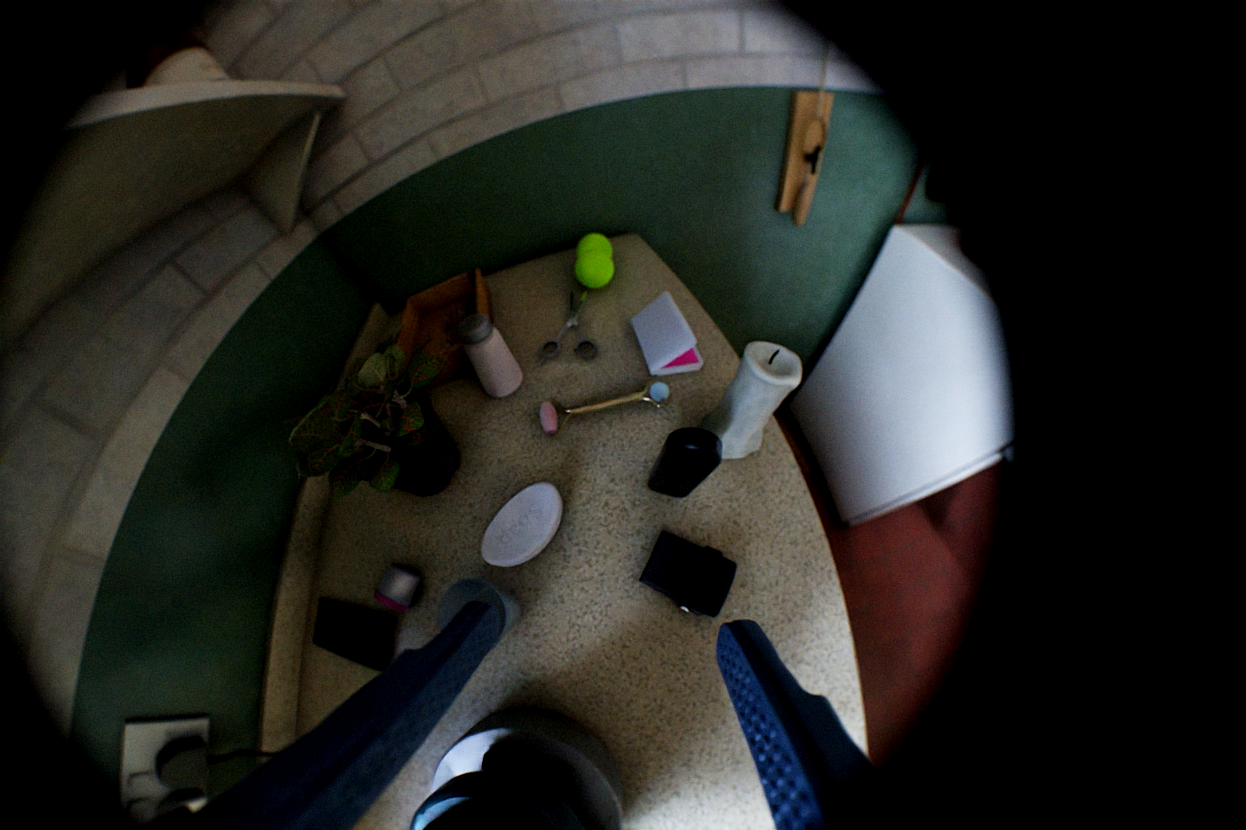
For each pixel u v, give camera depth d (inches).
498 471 12.46
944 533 13.68
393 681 2.14
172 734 4.50
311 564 13.49
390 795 6.39
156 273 7.71
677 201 15.79
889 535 19.39
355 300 22.15
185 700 5.72
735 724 4.58
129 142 2.56
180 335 9.08
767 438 8.32
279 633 10.42
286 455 14.24
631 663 6.91
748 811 2.83
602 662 7.27
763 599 6.09
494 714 7.22
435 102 11.45
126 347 6.75
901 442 14.24
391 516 13.47
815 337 24.06
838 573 21.93
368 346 22.13
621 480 10.14
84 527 4.68
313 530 14.24
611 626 7.77
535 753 5.20
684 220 16.96
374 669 9.66
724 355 10.68
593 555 9.21
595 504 10.10
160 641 5.92
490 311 18.43
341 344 19.98
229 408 11.37
